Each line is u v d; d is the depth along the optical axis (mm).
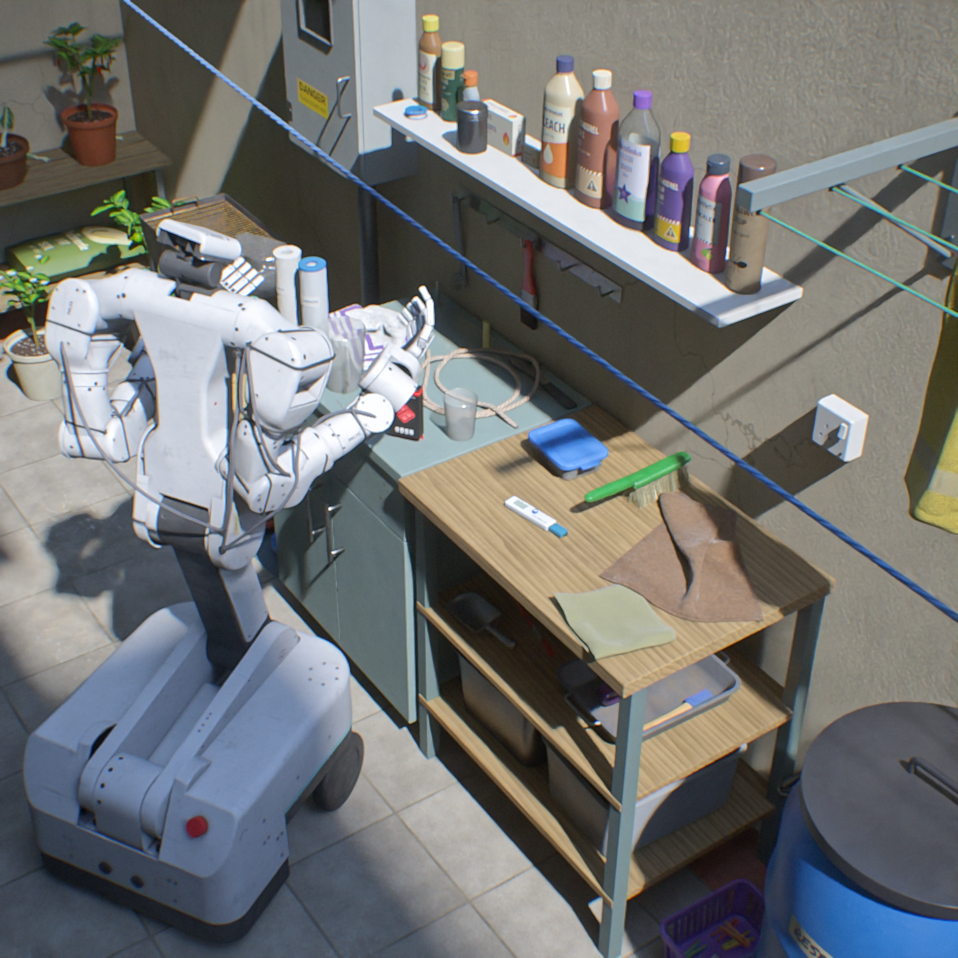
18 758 3518
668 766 2881
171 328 2730
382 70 3472
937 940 2249
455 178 3538
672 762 2890
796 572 2845
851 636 2865
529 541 2916
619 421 3291
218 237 2675
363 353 3475
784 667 3077
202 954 3073
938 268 2388
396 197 3809
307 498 3476
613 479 3090
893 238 2447
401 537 3205
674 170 2692
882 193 2436
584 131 2860
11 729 3595
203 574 3024
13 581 4053
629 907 3181
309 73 3630
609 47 2900
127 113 5177
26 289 4594
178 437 2836
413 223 1403
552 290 3345
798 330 2711
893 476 2628
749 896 3121
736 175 2715
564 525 2960
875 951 2285
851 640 2869
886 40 2327
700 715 2996
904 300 2471
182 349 2739
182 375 2766
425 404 3305
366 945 3095
